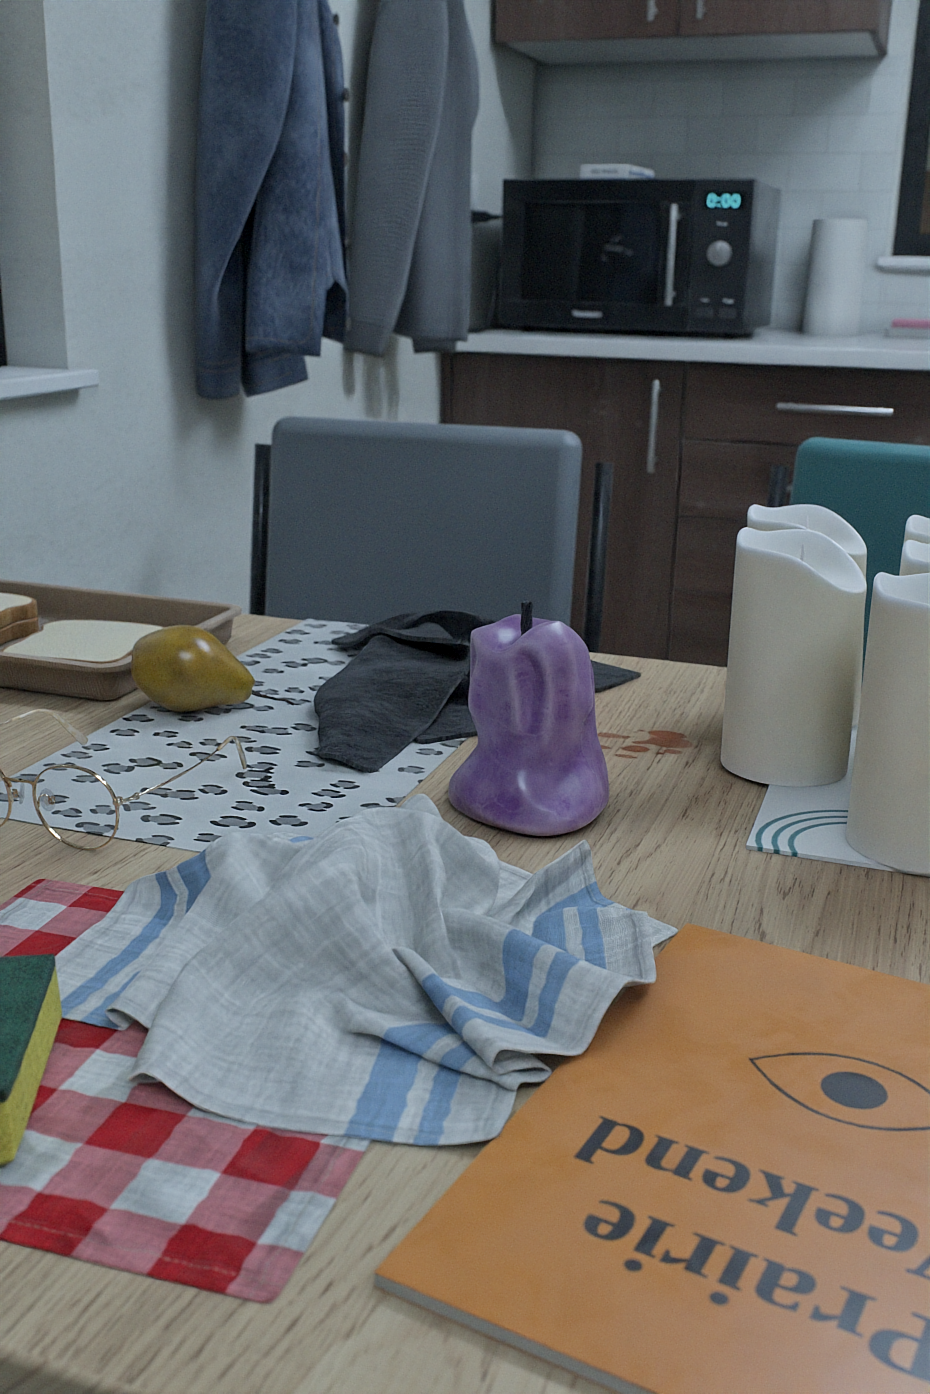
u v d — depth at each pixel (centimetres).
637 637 270.6
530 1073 53.5
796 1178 47.3
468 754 88.9
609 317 265.4
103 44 155.5
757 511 94.4
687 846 75.6
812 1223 45.1
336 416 226.1
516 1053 53.9
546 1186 46.7
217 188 168.5
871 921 67.3
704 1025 56.7
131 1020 56.7
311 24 167.9
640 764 87.8
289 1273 43.2
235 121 166.0
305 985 58.7
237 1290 42.4
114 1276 43.0
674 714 97.6
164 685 92.3
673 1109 51.1
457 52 216.2
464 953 61.1
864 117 282.9
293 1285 42.8
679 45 270.5
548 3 266.6
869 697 72.4
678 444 257.3
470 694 77.1
